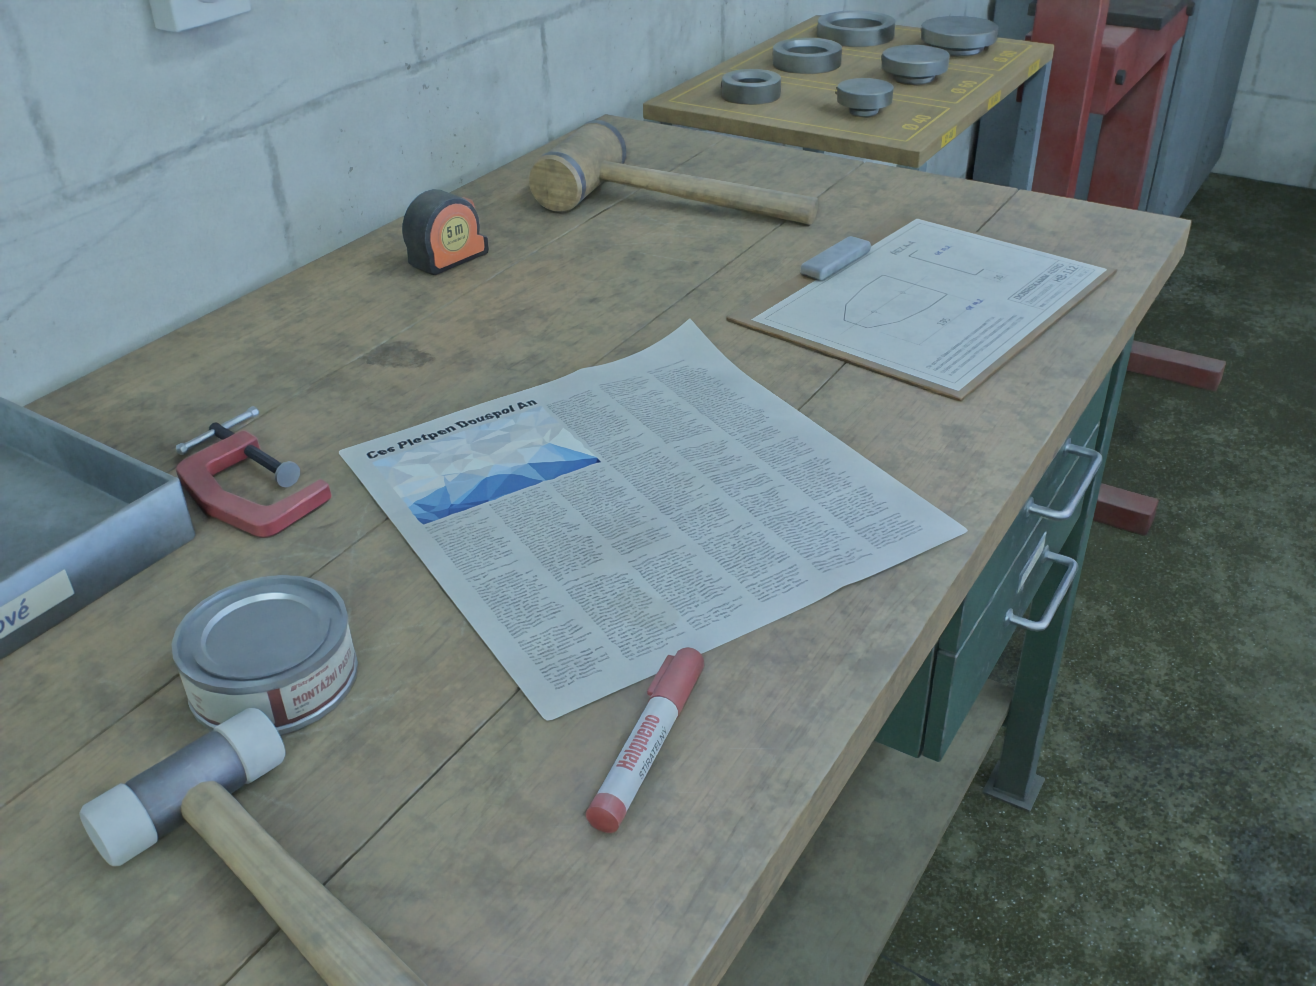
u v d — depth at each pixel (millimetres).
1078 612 2083
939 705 1102
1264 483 2387
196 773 639
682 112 1630
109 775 680
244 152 1163
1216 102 3266
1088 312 1121
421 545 846
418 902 607
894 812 1521
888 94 1566
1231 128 3673
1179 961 1533
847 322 1103
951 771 1574
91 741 702
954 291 1151
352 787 670
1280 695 1912
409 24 1300
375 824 648
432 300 1168
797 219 1292
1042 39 1918
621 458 932
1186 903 1602
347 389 1030
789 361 1056
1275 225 3419
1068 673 1961
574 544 843
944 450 935
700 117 1619
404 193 1368
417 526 865
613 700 721
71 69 992
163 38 1055
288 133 1202
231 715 691
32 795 669
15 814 658
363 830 645
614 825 631
